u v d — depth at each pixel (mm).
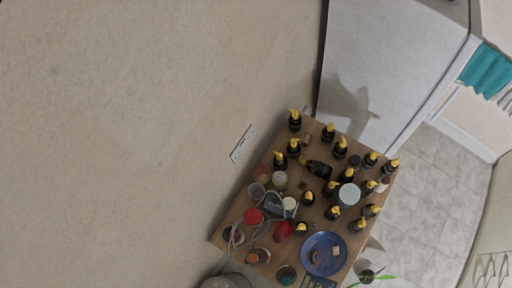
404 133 1356
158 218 704
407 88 1067
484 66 1160
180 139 635
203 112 672
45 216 326
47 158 302
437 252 1641
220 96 709
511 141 1473
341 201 1016
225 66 655
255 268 1070
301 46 1069
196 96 610
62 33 243
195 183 821
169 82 501
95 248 486
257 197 1184
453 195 1787
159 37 414
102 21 293
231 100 776
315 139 1266
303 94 1472
